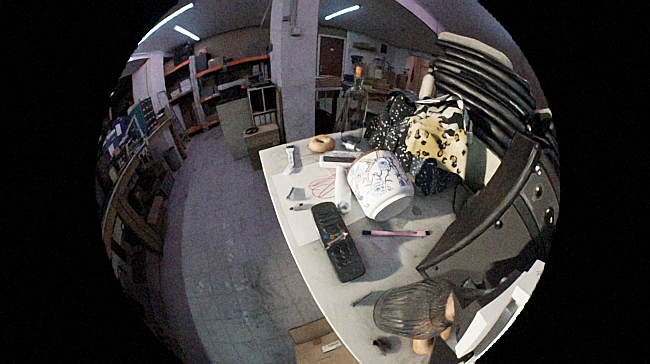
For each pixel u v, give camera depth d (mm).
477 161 333
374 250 246
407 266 218
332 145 459
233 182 1423
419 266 194
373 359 90
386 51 3651
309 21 759
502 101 179
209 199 1221
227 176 1485
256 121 1411
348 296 185
